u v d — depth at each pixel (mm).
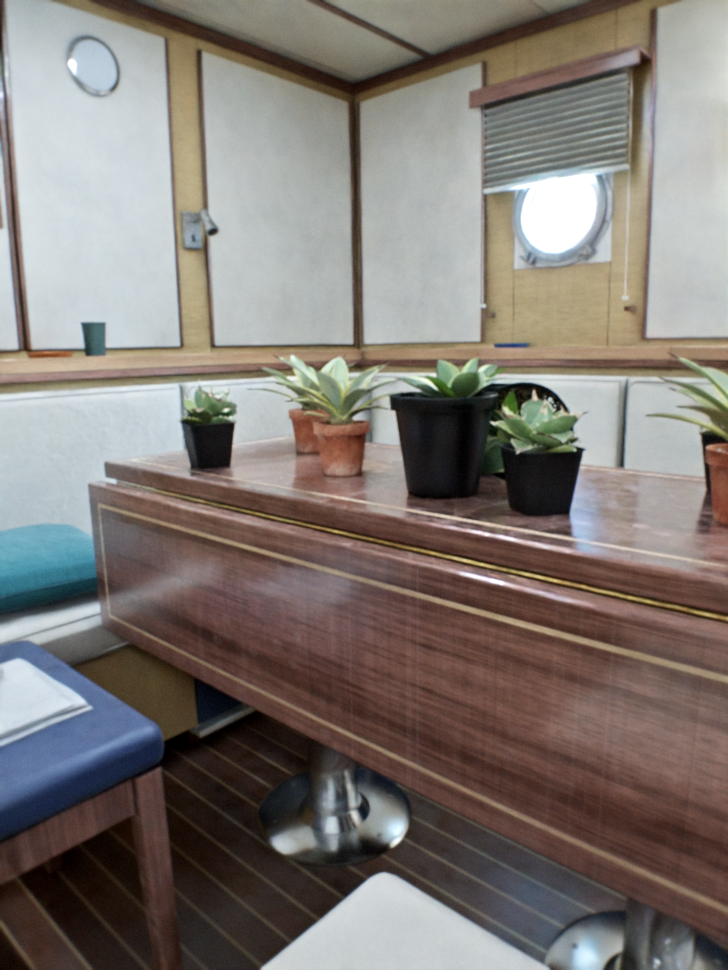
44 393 1754
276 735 1694
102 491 1258
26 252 1918
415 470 928
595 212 2190
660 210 2074
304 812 1374
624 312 2213
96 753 831
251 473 1148
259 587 977
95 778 822
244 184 2449
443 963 526
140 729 882
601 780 655
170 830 1350
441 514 841
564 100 2147
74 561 1394
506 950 538
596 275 2256
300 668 943
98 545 1304
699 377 1923
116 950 1062
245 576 996
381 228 2812
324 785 1338
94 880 1213
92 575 1402
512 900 1156
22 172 1880
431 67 2539
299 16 2202
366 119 2774
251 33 2316
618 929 1075
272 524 956
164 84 2166
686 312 2073
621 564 648
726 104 1900
